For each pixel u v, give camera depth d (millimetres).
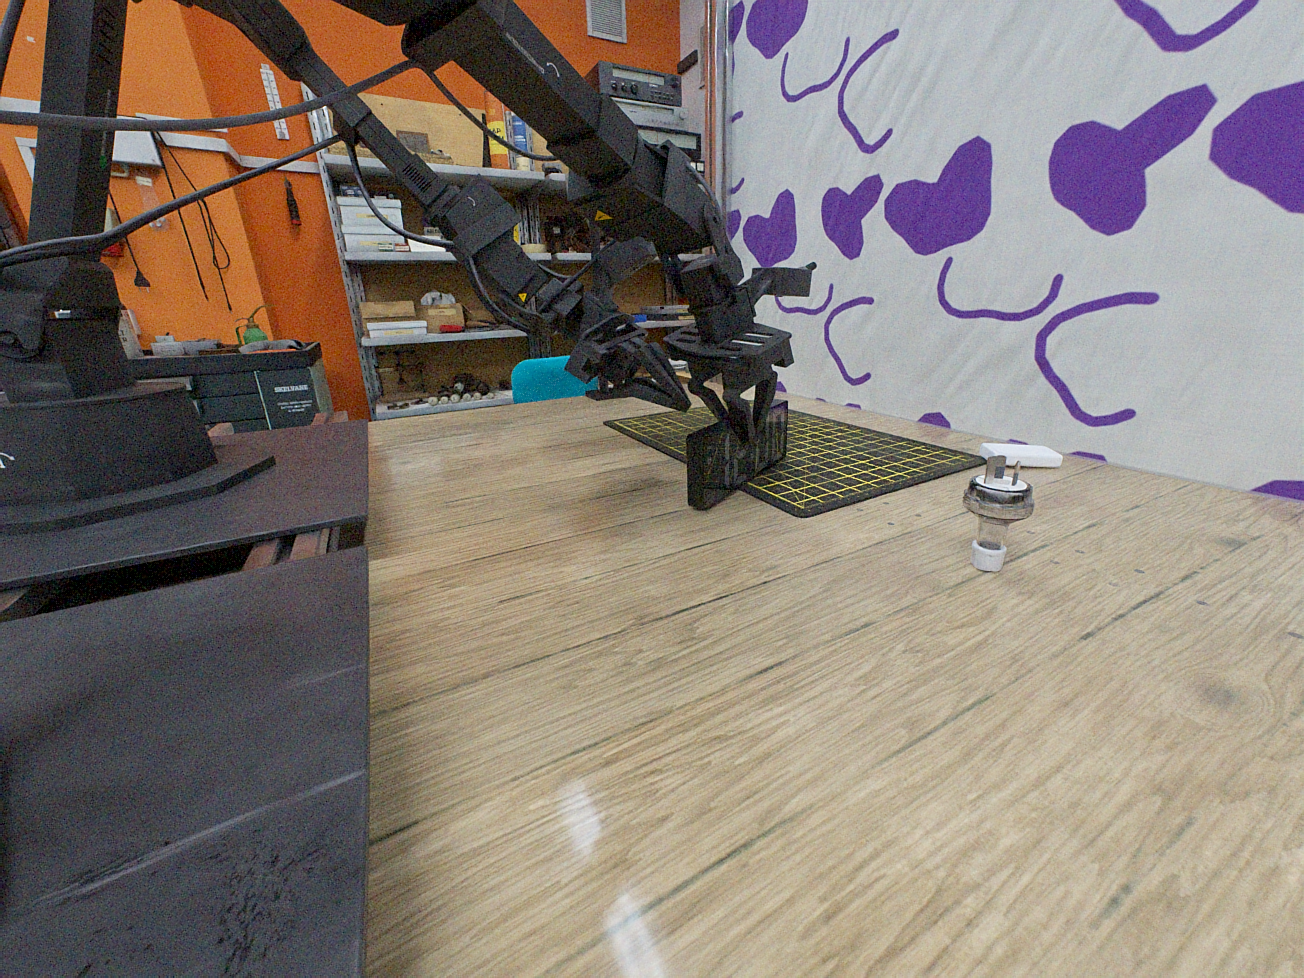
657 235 421
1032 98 589
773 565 389
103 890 142
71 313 453
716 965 158
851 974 155
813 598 345
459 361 2558
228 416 1641
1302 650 288
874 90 754
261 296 1990
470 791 215
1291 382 462
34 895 142
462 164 2348
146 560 331
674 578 375
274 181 2088
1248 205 467
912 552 401
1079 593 341
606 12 2482
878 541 421
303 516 382
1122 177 533
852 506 490
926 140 699
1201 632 302
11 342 376
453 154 2322
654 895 176
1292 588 344
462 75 2288
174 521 380
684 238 425
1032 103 589
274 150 2066
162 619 260
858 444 676
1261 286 467
